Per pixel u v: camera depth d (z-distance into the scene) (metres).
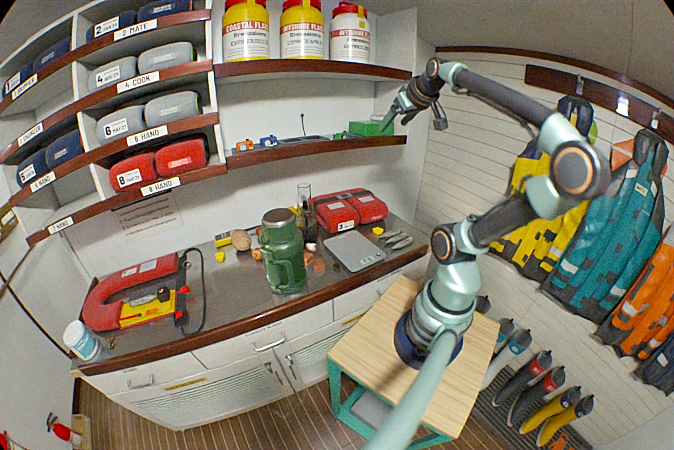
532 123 0.186
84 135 0.317
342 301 0.799
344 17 0.584
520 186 0.228
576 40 0.309
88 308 0.494
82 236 0.577
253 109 0.776
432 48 0.986
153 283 0.705
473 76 0.251
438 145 1.270
